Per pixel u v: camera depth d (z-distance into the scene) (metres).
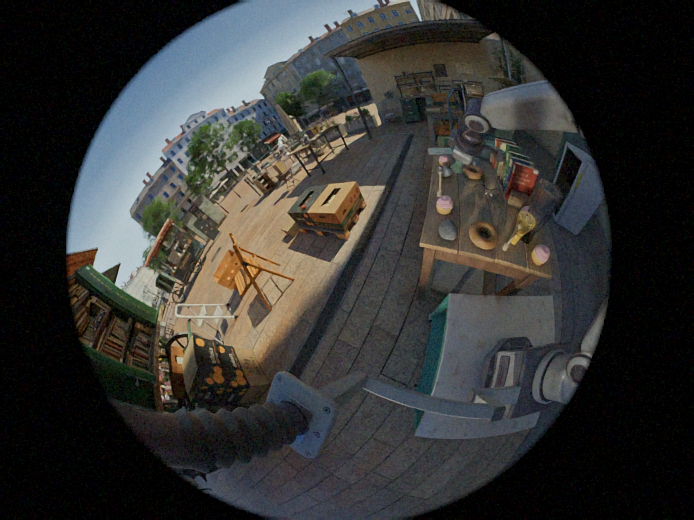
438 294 0.779
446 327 0.382
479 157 0.461
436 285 0.711
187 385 0.483
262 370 1.142
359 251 1.451
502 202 0.320
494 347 0.247
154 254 2.933
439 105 1.362
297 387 0.077
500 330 0.265
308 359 1.080
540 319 0.170
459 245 0.349
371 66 2.069
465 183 0.438
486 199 0.361
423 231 0.428
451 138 0.198
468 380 0.243
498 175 0.359
